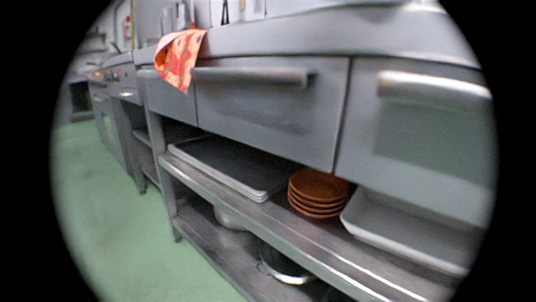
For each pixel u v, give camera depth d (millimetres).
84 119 3339
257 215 479
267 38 280
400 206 485
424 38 166
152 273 808
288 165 706
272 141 347
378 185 250
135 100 746
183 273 829
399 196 236
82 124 3110
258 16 1092
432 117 191
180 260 891
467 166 180
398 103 209
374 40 196
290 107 303
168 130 1219
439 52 161
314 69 261
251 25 290
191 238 812
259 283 646
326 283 653
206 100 441
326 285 646
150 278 784
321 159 294
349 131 255
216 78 345
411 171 220
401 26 175
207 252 752
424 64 182
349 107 246
